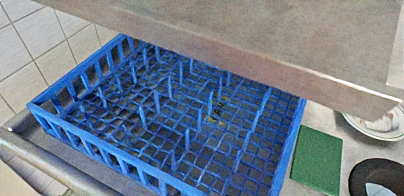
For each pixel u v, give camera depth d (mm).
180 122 594
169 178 407
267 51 231
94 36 833
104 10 290
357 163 553
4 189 710
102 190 459
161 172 414
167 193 470
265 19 296
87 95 637
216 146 553
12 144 515
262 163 543
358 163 542
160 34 278
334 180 515
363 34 275
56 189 932
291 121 617
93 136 454
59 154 535
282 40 279
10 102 652
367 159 548
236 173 518
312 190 507
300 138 581
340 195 503
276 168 519
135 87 679
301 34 281
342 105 236
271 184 494
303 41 277
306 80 229
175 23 256
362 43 269
